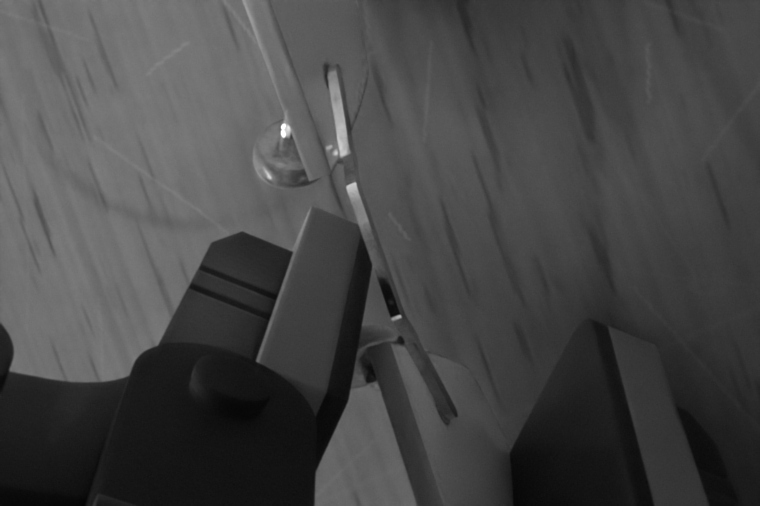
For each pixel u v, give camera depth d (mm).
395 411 106
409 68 130
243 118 137
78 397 82
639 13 121
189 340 94
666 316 126
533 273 130
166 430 73
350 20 120
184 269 144
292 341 91
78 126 145
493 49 127
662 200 124
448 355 135
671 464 98
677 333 126
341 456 142
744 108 120
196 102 139
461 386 121
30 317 152
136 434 71
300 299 98
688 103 121
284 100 103
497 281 131
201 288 103
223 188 140
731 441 126
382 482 141
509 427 134
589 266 128
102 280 148
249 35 135
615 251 126
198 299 101
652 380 112
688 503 93
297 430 79
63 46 143
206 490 69
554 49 124
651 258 125
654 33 121
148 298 146
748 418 125
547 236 129
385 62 131
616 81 123
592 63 124
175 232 143
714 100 120
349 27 119
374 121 132
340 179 135
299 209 137
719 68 120
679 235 124
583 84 124
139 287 146
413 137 131
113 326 149
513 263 130
